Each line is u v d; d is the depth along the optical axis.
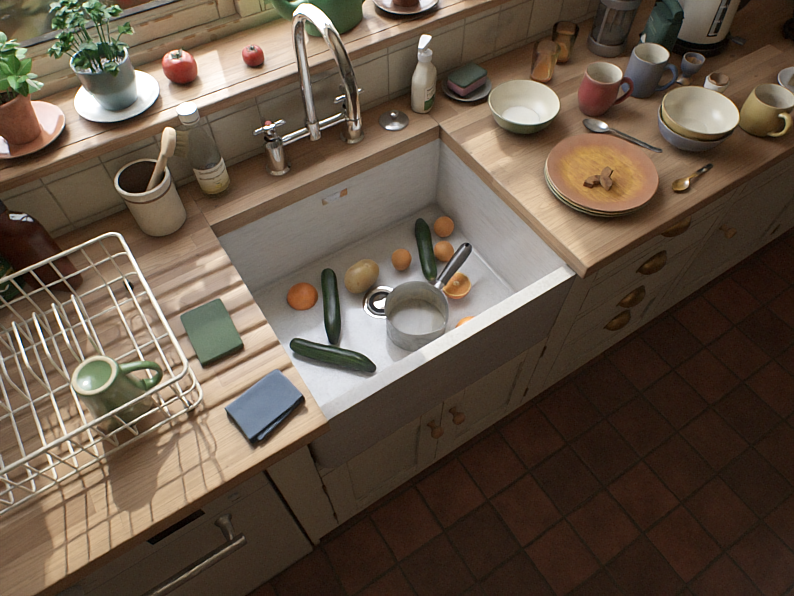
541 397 1.896
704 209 1.348
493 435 1.823
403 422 1.176
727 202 1.416
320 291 1.355
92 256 1.076
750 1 1.574
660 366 1.960
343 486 1.316
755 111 1.225
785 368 1.956
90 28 1.068
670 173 1.200
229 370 0.951
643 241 1.131
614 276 1.329
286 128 1.223
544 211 1.140
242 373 0.940
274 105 1.165
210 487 0.837
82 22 0.908
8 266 0.988
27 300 1.021
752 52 1.441
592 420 1.851
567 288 1.142
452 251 1.371
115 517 0.813
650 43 1.303
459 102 1.330
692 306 2.097
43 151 0.984
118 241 1.097
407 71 1.300
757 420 1.851
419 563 1.613
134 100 1.041
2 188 0.954
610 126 1.283
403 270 1.390
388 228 1.463
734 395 1.900
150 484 0.839
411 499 1.712
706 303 2.105
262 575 1.430
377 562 1.615
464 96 1.330
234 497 0.954
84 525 0.807
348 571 1.602
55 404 0.885
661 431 1.830
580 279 1.208
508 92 1.294
